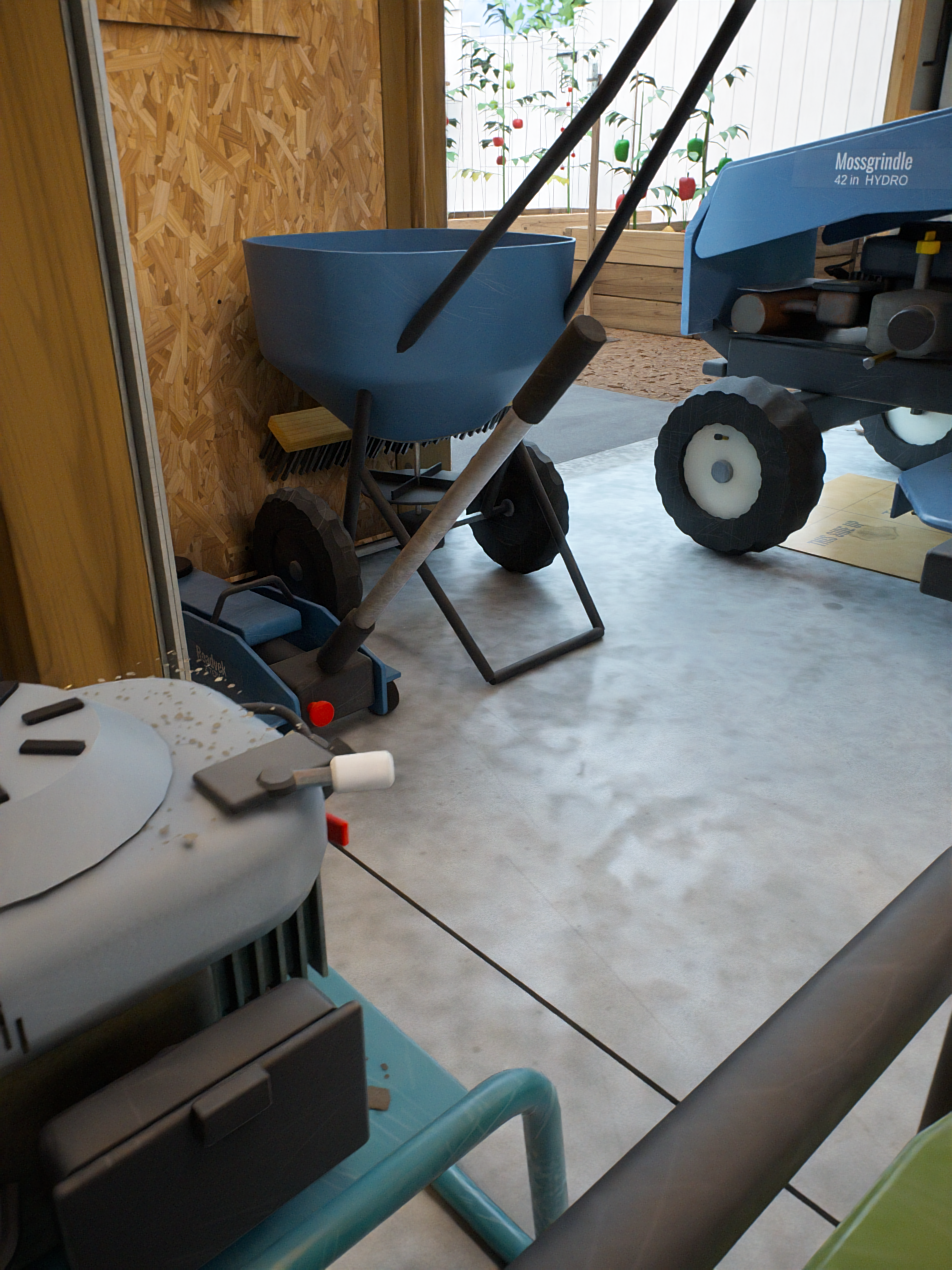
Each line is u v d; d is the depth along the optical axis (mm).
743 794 1195
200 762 449
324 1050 419
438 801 1184
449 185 7812
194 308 1551
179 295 1528
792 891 1035
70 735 420
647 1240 182
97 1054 412
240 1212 415
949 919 259
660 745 1296
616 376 3550
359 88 1625
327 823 494
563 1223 187
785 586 1783
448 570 1858
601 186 6785
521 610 1690
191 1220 396
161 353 1538
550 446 2674
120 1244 374
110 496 1083
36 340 981
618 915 1003
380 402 1384
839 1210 720
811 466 1757
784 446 1734
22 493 1018
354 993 582
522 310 1398
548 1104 543
